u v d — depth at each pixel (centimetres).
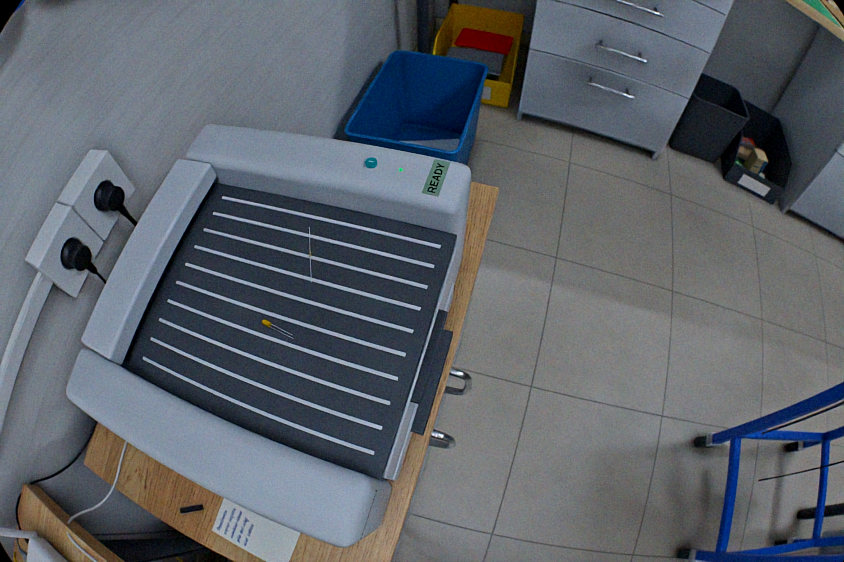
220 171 44.6
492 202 63.3
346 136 127.9
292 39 80.9
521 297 124.8
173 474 46.4
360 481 30.1
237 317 39.7
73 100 36.0
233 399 36.2
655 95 121.7
